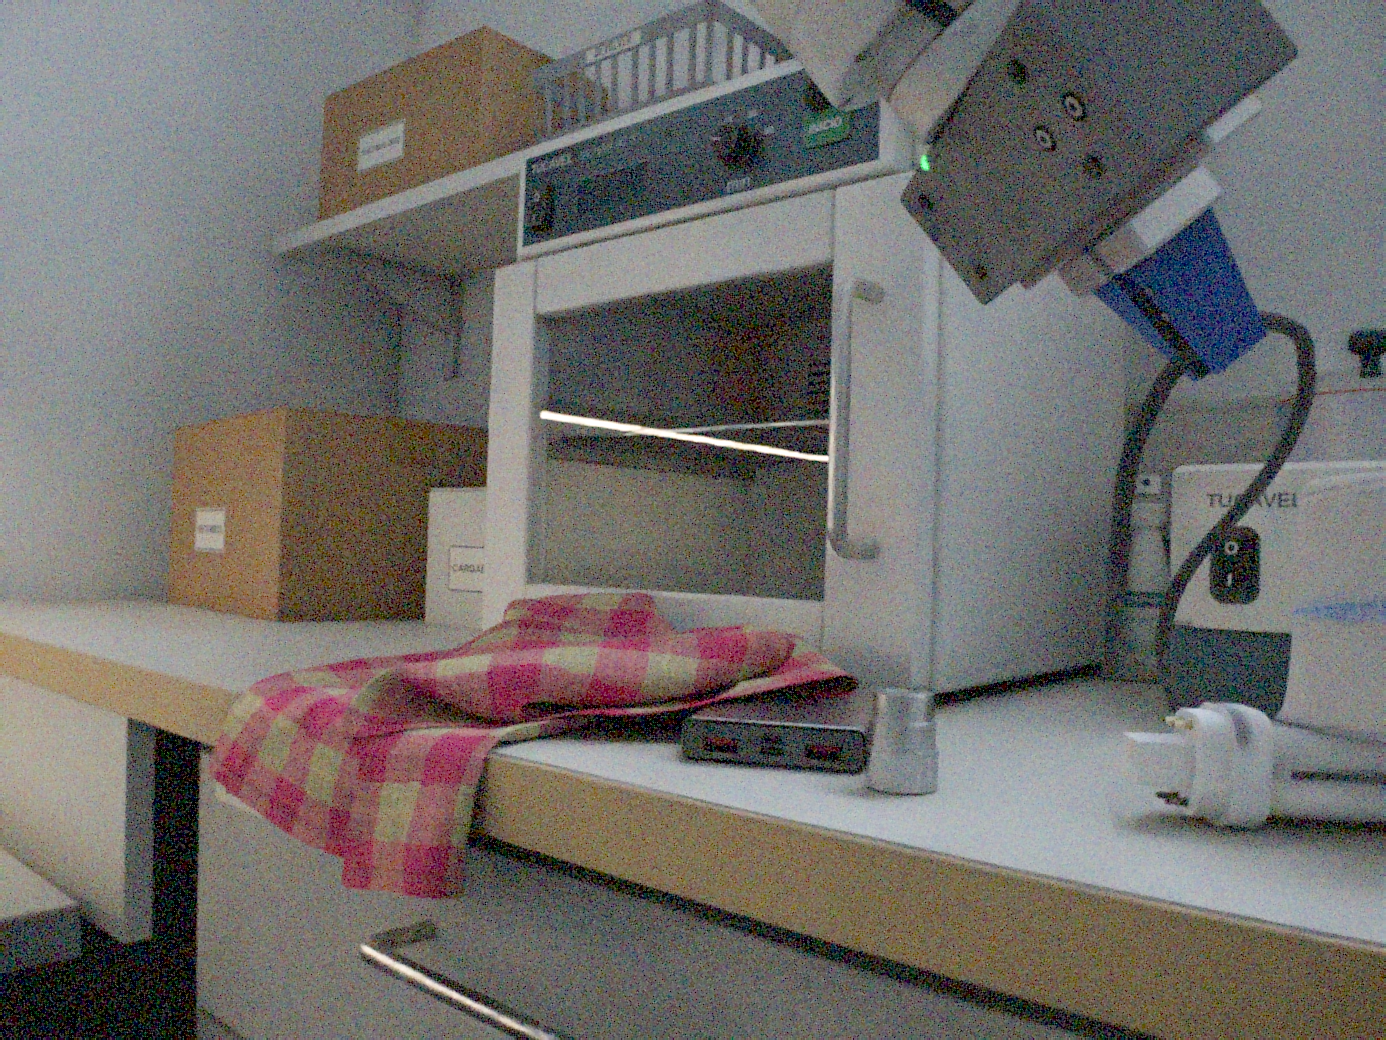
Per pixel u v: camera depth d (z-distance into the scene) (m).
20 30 1.121
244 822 0.568
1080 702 0.574
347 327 1.446
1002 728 0.478
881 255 0.535
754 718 0.386
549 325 0.718
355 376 1.457
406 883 0.382
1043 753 0.418
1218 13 0.235
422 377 1.475
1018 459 0.601
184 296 1.272
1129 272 0.298
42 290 1.148
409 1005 0.464
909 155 0.547
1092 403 0.693
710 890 0.317
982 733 0.463
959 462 0.544
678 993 0.363
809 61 0.305
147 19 1.228
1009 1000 0.295
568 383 0.766
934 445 0.527
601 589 0.658
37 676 0.708
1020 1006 0.291
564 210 0.694
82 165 1.177
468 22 1.442
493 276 1.381
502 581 0.718
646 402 0.829
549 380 0.720
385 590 1.030
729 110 0.606
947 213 0.345
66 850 0.674
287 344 1.378
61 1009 1.143
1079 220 0.278
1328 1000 0.210
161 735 1.234
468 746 0.393
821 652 0.551
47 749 0.702
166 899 1.237
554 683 0.425
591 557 0.785
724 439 0.724
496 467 0.727
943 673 0.533
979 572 0.563
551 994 0.404
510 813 0.378
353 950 0.495
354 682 0.532
